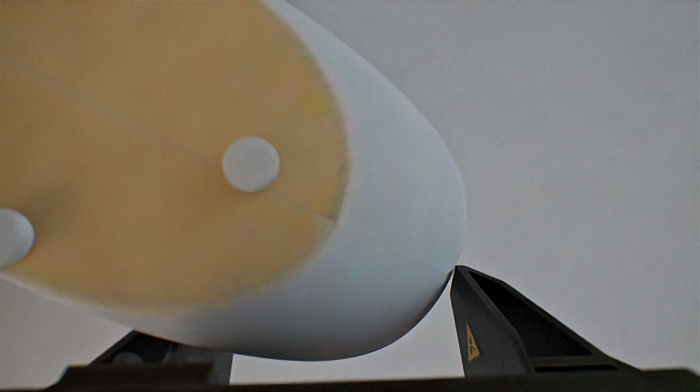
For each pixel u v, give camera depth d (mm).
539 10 335
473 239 318
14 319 286
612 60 338
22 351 285
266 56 70
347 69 76
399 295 90
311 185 70
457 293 117
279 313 72
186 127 68
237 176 65
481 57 328
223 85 69
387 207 78
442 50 325
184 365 56
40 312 288
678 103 341
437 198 92
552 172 327
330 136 71
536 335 100
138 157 67
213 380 56
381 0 324
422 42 324
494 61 329
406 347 309
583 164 330
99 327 291
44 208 65
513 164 325
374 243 78
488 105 326
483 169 322
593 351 88
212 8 70
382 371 306
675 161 337
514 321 105
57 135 66
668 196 335
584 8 338
